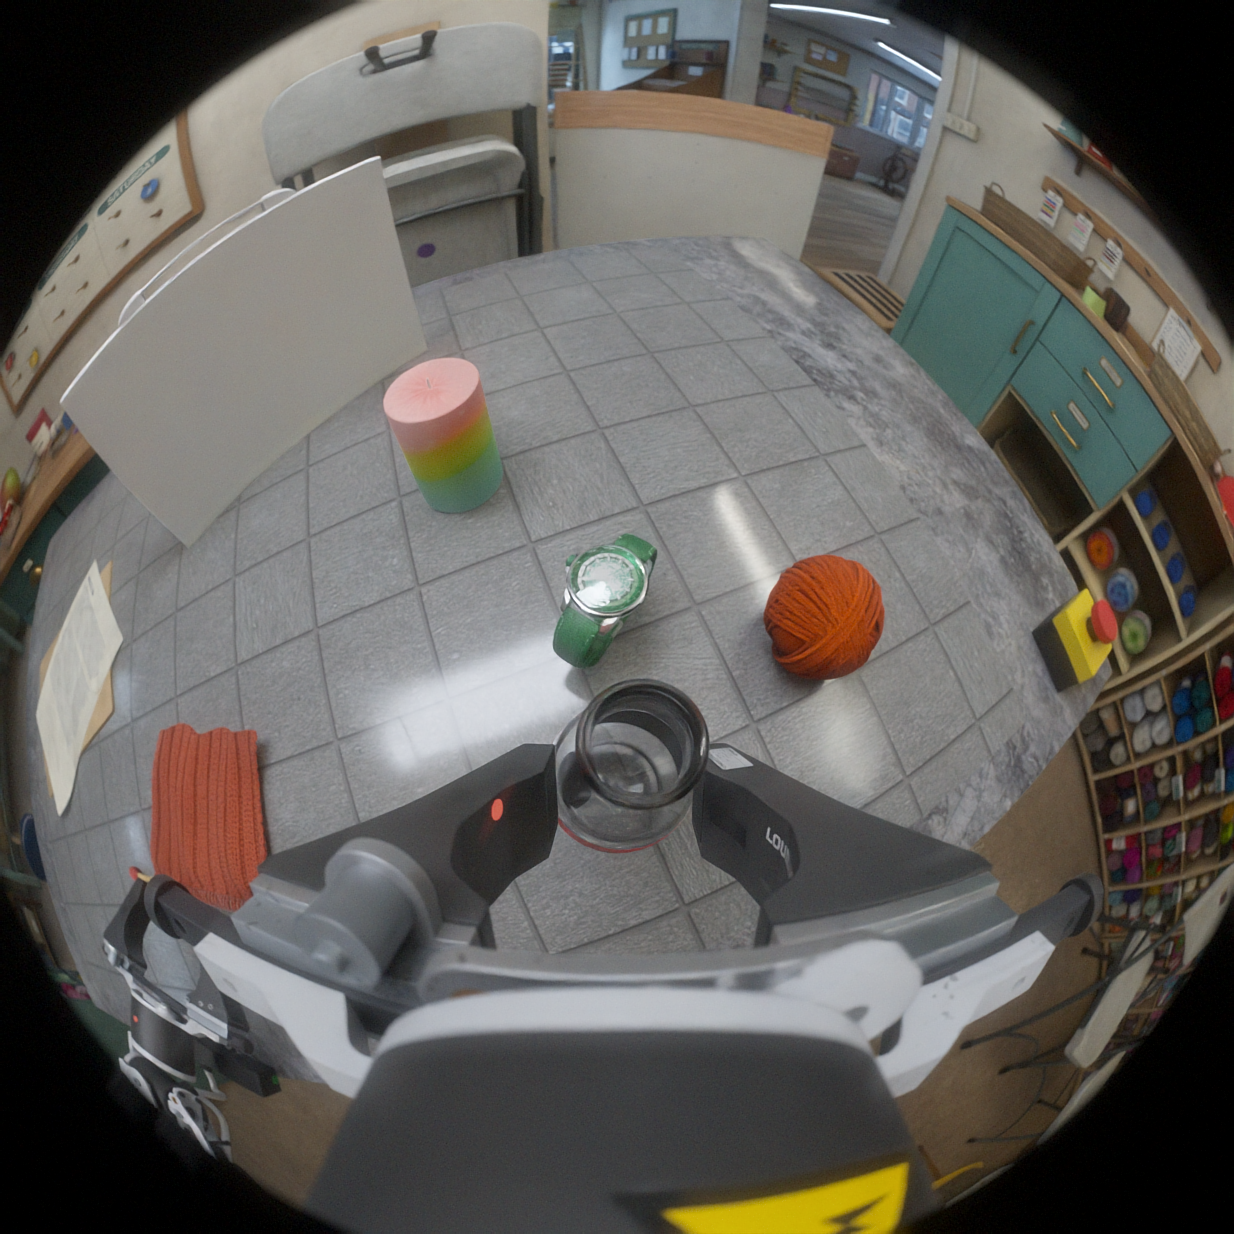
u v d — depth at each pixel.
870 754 0.290
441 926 0.054
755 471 0.376
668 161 0.884
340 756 0.278
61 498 0.361
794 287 0.523
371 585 0.326
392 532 0.343
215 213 0.385
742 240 0.584
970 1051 0.615
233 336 0.243
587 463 0.372
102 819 0.218
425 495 0.338
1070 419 0.700
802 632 0.255
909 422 0.423
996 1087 0.492
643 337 0.443
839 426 0.406
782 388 0.421
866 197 3.065
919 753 0.290
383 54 0.182
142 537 0.342
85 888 0.172
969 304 0.841
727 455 0.381
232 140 0.228
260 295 0.237
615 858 0.264
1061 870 0.828
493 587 0.328
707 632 0.320
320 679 0.297
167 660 0.292
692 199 1.016
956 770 0.285
